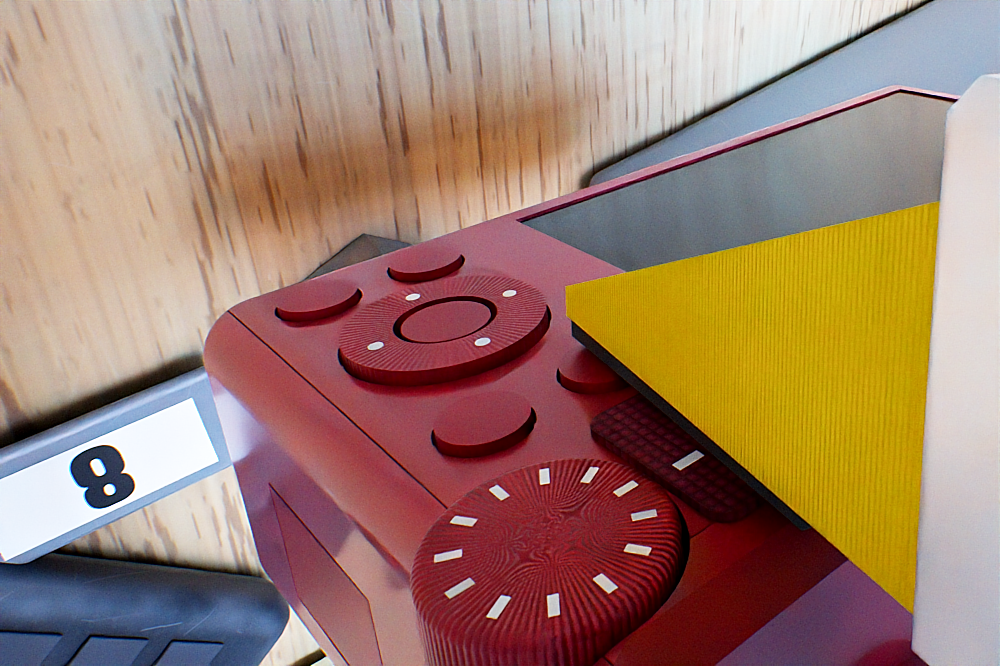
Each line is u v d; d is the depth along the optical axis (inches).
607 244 4.00
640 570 2.16
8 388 6.21
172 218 6.35
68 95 5.71
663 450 2.60
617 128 8.34
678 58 8.44
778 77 9.35
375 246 7.10
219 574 7.60
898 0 10.00
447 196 7.56
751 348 2.11
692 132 8.55
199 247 6.54
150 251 6.36
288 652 8.60
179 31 5.90
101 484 6.50
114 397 6.64
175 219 6.36
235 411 3.48
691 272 2.31
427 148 7.26
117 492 6.59
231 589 7.50
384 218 7.30
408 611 2.59
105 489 6.53
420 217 7.49
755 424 2.14
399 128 7.05
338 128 6.77
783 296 1.97
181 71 6.01
